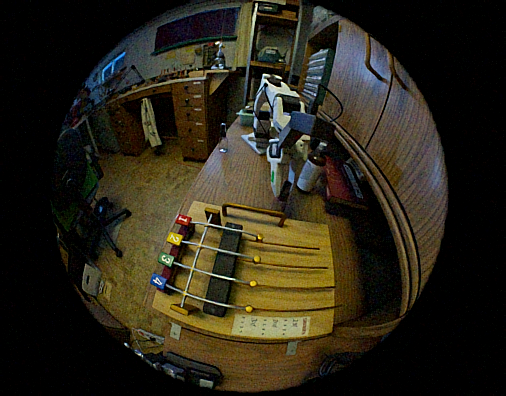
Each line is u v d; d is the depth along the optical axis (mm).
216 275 144
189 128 1144
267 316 148
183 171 1367
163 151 1608
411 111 57
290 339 130
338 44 169
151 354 58
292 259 215
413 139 68
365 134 168
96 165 520
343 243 259
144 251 762
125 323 336
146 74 1102
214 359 104
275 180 226
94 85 793
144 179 1232
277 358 111
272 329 133
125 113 1040
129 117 1132
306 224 266
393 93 79
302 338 129
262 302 164
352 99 191
